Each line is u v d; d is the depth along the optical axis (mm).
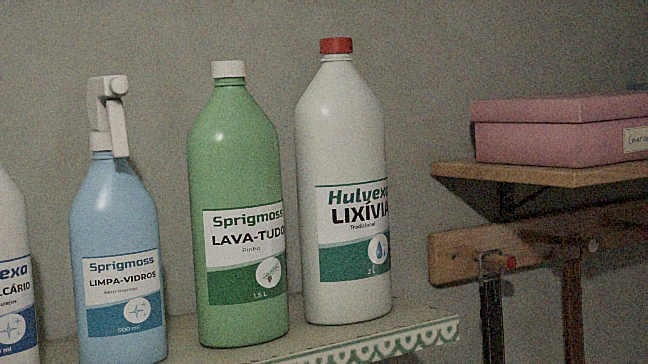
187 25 1066
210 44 1083
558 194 1418
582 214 1421
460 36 1291
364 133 986
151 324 884
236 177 913
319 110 970
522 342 1397
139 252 871
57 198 997
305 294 1006
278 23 1131
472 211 1324
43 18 976
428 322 998
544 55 1383
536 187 1391
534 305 1406
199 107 1081
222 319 924
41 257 991
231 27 1097
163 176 1062
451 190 1300
